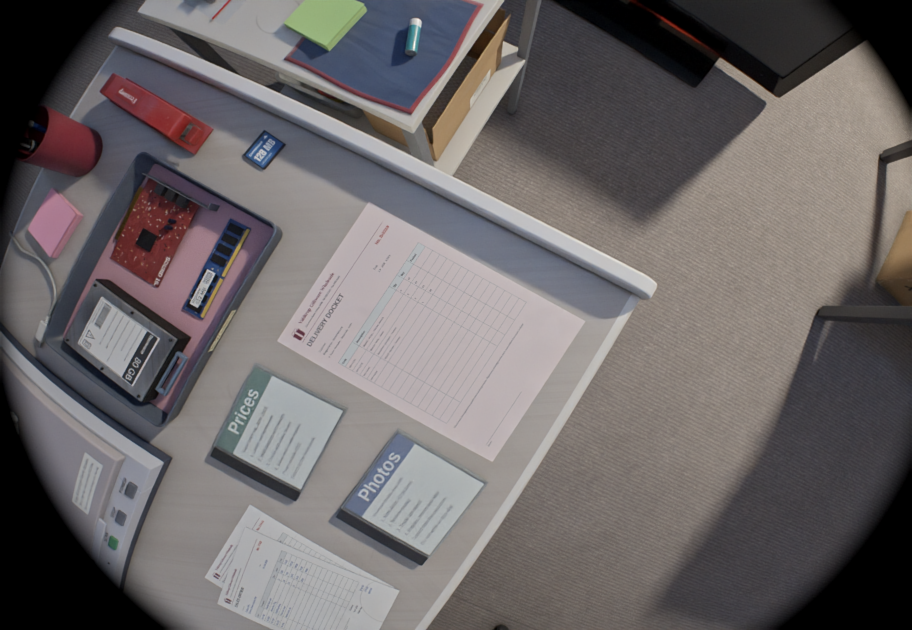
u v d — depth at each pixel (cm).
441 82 49.2
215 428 48.0
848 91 121.0
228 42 49.2
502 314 48.2
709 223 119.8
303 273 48.4
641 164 120.3
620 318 48.3
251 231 47.9
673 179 120.2
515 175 120.2
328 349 48.1
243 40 49.2
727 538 117.3
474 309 48.2
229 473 47.8
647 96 120.8
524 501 117.8
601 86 120.9
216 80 46.1
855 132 120.6
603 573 117.1
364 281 48.3
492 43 73.4
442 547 47.6
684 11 108.3
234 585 47.3
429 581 47.5
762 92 120.9
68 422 41.5
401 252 48.4
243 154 48.5
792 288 119.3
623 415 118.4
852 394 118.4
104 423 45.4
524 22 78.1
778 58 102.8
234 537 47.5
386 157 45.7
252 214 46.5
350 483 47.8
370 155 46.3
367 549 47.6
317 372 48.1
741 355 118.8
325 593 47.3
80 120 49.0
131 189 47.3
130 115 49.0
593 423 118.4
